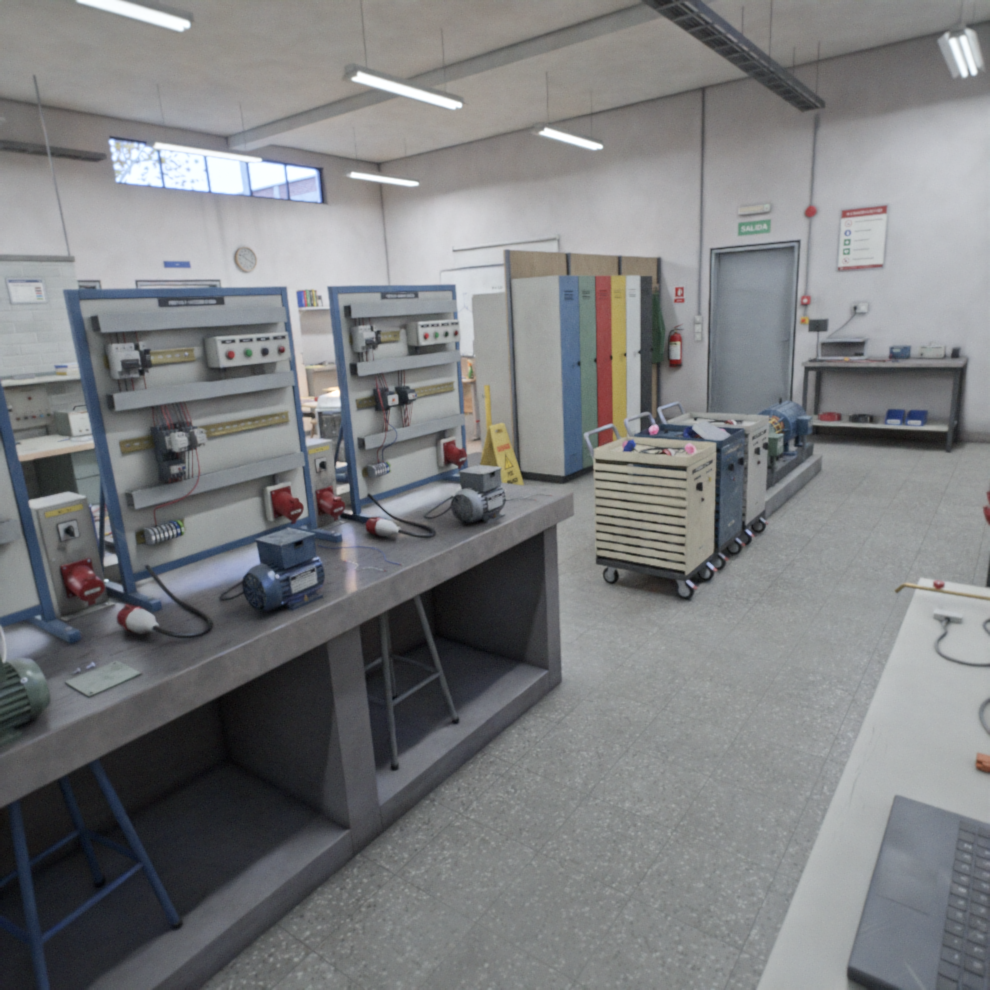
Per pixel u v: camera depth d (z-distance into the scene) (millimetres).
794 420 5852
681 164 8149
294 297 9244
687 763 2460
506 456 6001
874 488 5677
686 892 1928
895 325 7265
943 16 6132
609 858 2060
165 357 1924
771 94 7438
